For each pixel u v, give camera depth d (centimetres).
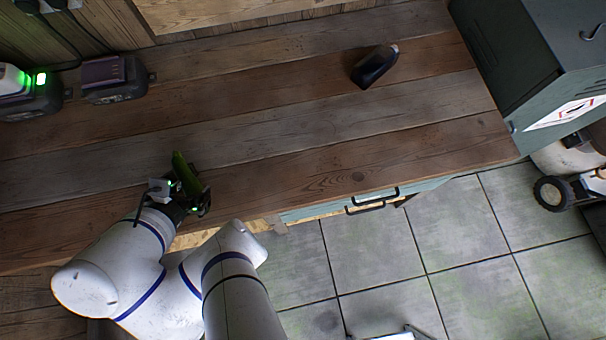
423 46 88.5
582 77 70.7
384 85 84.2
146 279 43.5
